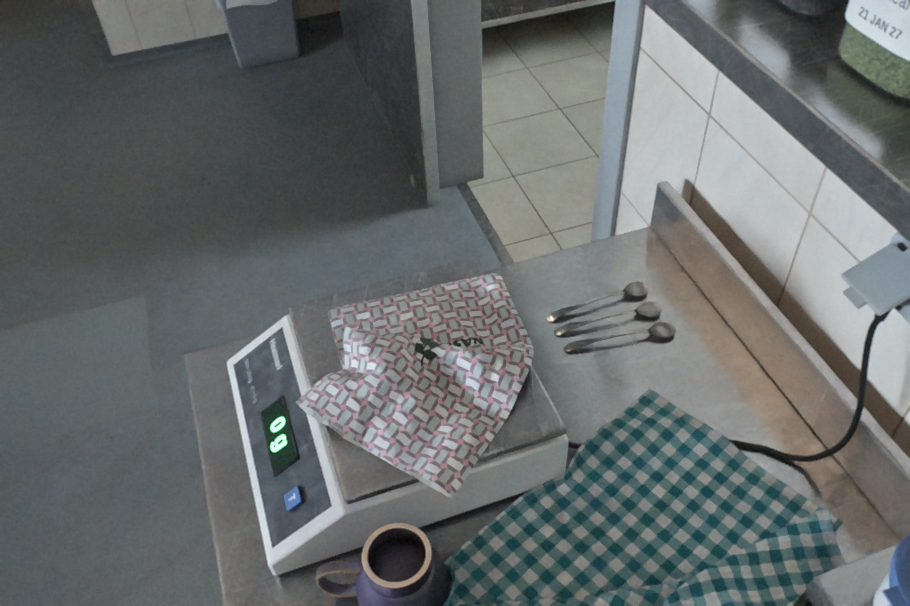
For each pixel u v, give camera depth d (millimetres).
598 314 1103
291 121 2991
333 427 853
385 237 2536
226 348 1085
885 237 835
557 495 915
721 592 813
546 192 2659
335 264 2460
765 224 1025
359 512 823
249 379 985
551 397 1010
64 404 2131
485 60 3237
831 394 910
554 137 2865
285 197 2689
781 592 828
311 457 872
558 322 1095
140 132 2977
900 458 842
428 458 830
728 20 630
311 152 2855
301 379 937
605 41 3305
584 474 932
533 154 2802
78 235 2594
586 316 1101
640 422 972
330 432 864
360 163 2802
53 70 3302
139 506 1917
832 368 974
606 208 1441
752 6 644
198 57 3332
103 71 3283
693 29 651
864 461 886
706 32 636
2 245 2574
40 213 2677
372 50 2806
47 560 1831
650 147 1255
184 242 2553
